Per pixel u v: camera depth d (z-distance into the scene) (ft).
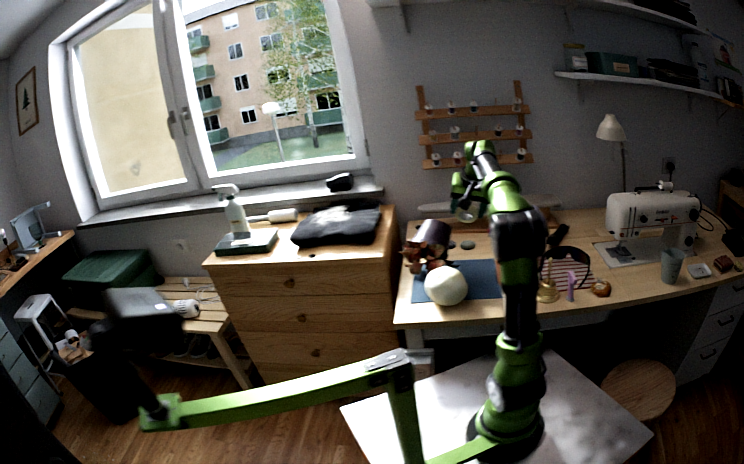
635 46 3.353
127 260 5.339
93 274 5.031
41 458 1.599
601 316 2.944
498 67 3.922
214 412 1.170
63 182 5.557
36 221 5.621
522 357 1.748
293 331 4.415
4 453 0.780
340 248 3.948
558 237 3.719
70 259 6.163
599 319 2.963
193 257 5.851
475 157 2.387
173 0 4.241
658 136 3.888
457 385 2.881
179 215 5.295
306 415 4.882
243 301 4.294
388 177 4.787
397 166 4.702
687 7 2.230
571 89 3.880
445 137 4.339
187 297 5.367
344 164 5.313
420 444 1.634
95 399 4.117
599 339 5.199
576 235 3.938
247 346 4.695
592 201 4.525
